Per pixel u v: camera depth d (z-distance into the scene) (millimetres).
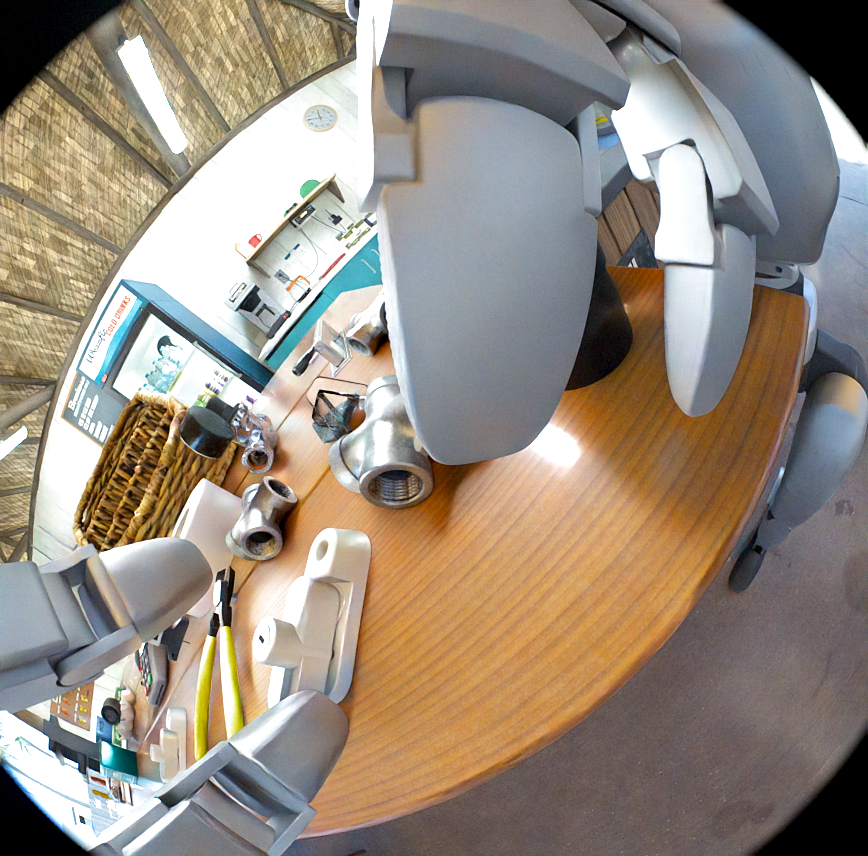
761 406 57
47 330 1373
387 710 87
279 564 194
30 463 1696
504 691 70
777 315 59
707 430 69
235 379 2269
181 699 202
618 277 123
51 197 676
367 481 123
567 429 105
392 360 243
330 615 117
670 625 53
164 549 65
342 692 100
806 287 133
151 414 497
